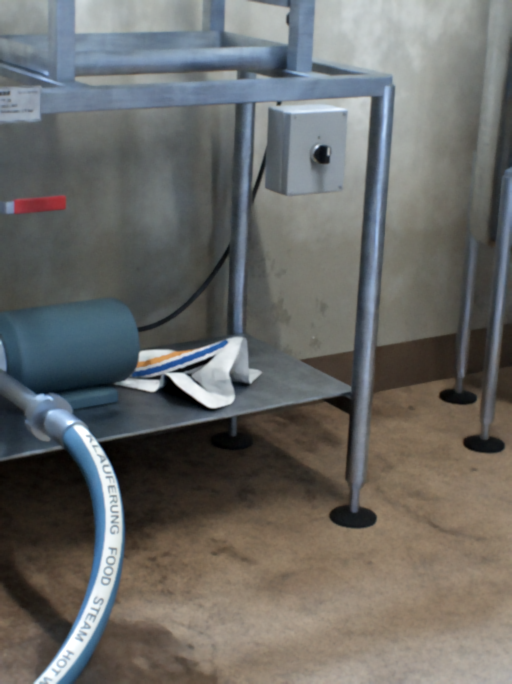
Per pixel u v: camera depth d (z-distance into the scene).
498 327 2.627
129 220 2.534
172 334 2.654
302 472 2.551
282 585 2.138
